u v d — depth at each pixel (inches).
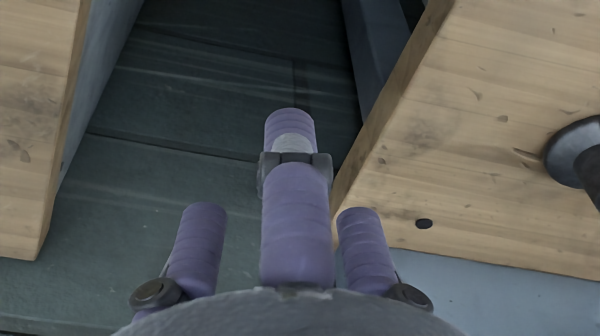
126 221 17.17
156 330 4.87
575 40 13.93
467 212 17.11
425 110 15.01
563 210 17.12
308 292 4.95
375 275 8.21
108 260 15.94
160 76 23.47
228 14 29.18
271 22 29.64
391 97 15.46
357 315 4.80
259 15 29.94
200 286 7.94
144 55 24.39
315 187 6.39
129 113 21.14
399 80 15.25
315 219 5.96
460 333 5.19
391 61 22.76
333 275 5.57
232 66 25.40
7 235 14.66
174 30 26.63
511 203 16.93
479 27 13.69
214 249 8.60
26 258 15.15
